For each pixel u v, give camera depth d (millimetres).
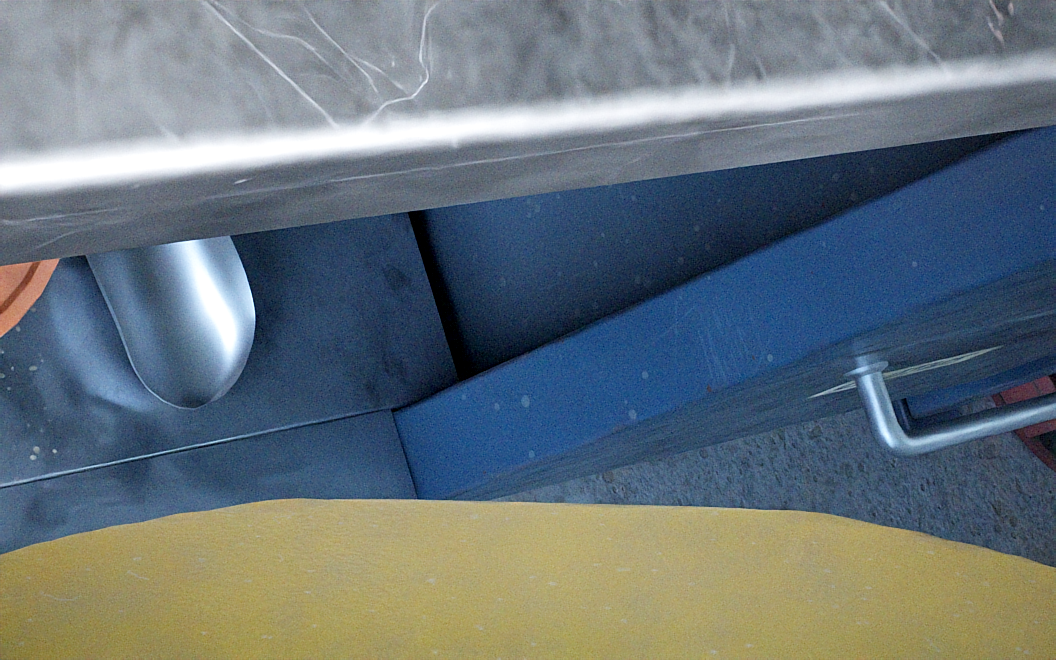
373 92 249
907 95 310
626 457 1303
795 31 295
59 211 232
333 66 247
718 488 1551
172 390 1036
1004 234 869
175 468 1029
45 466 990
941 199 886
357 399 1101
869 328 917
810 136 316
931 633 135
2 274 851
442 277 1170
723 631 135
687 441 1326
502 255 1139
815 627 135
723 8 288
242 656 133
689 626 135
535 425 1048
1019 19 325
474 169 271
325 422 1086
